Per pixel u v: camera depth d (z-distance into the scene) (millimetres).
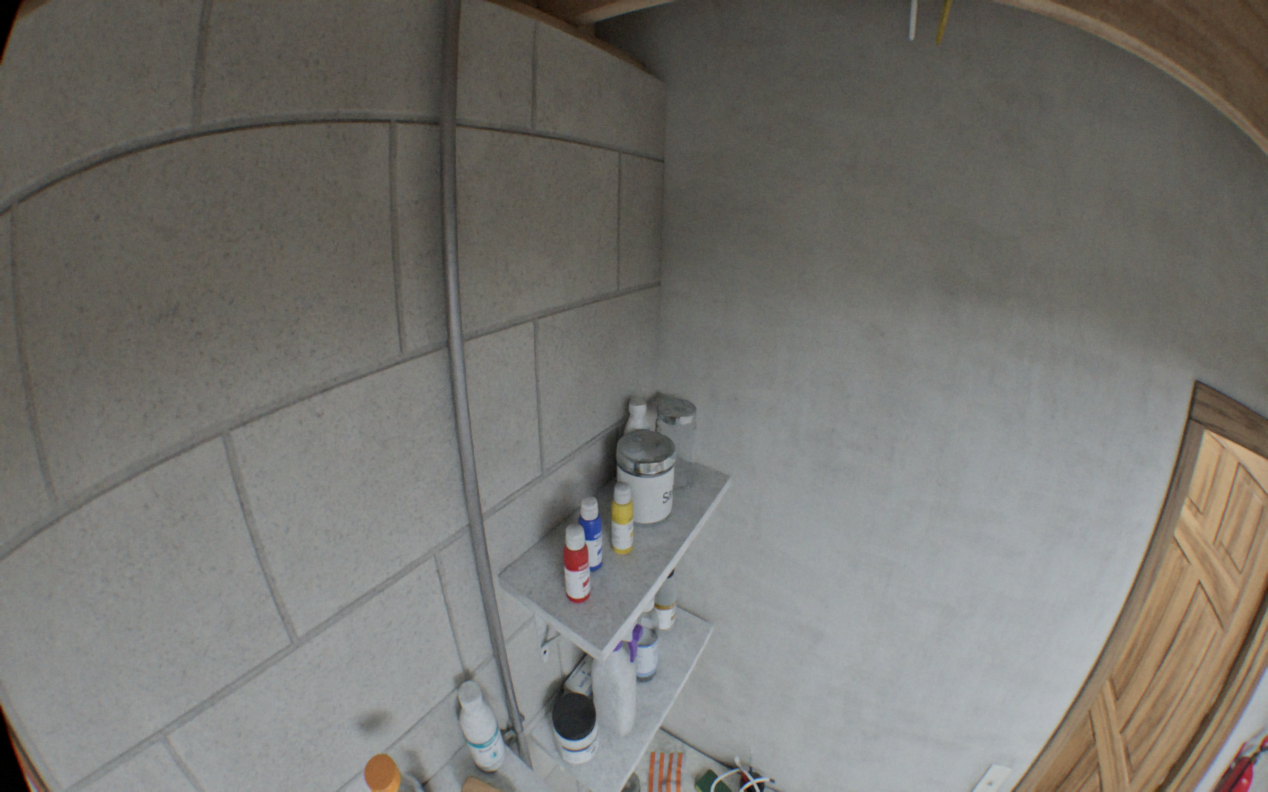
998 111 445
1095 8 184
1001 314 515
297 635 299
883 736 769
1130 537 397
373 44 289
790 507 799
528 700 663
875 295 631
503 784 484
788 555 823
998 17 398
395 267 369
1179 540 601
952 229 536
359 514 365
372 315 355
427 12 327
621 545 614
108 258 113
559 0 546
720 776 993
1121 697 709
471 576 519
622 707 659
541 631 667
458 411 442
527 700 660
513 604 601
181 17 118
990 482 569
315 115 261
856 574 746
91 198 87
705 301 807
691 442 895
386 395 382
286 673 283
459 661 511
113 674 98
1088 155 365
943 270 558
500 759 505
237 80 186
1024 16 370
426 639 457
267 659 265
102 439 119
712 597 957
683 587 1000
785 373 749
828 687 830
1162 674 499
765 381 774
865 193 603
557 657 727
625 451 676
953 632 644
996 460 557
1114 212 355
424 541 445
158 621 159
